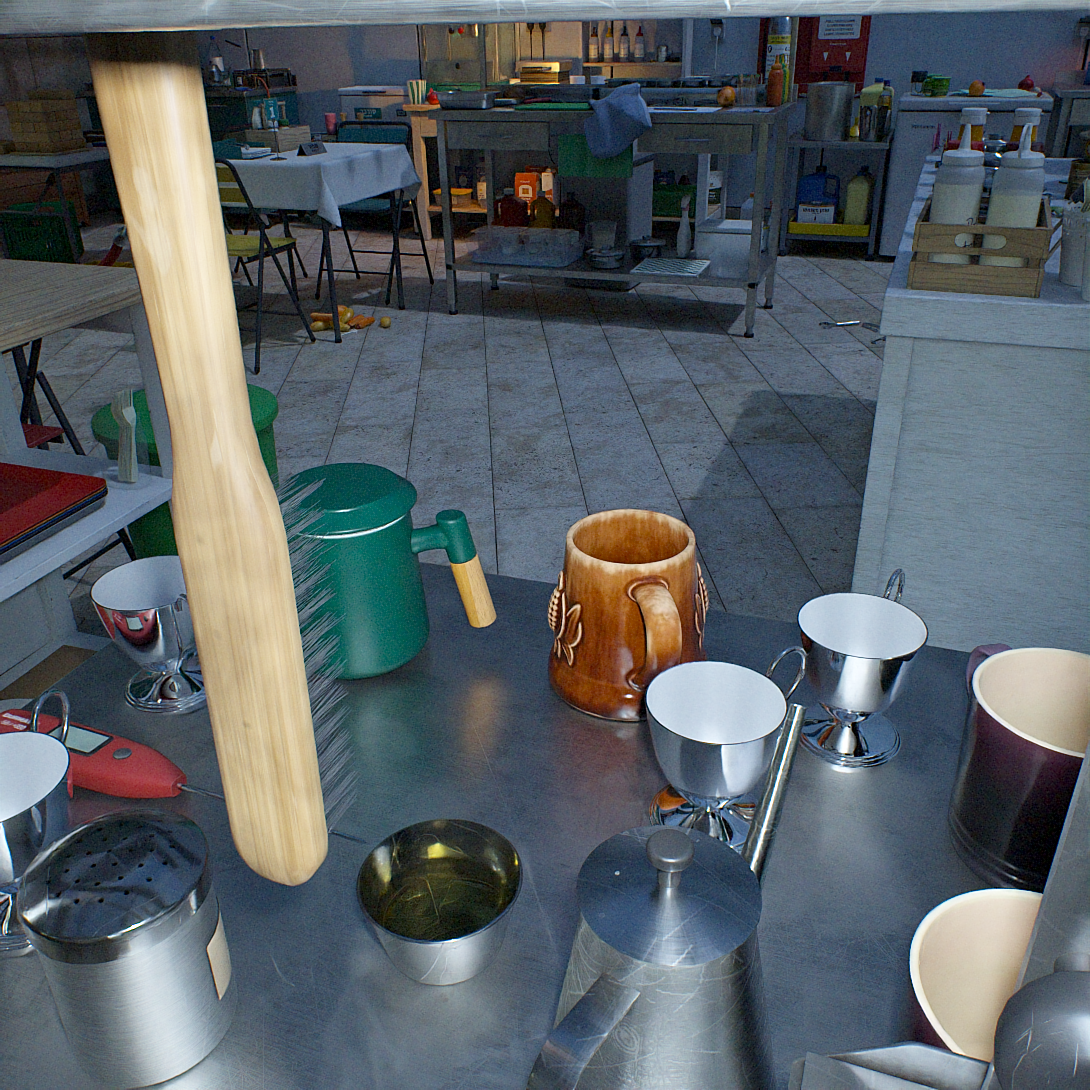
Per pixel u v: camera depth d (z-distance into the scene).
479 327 4.635
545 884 0.504
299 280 5.563
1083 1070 0.204
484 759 0.590
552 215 4.908
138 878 0.385
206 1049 0.421
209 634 0.276
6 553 1.451
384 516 0.614
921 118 5.281
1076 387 1.672
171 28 0.154
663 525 0.644
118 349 4.436
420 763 0.588
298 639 0.278
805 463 3.157
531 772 0.579
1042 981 0.219
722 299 5.000
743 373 3.963
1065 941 0.239
